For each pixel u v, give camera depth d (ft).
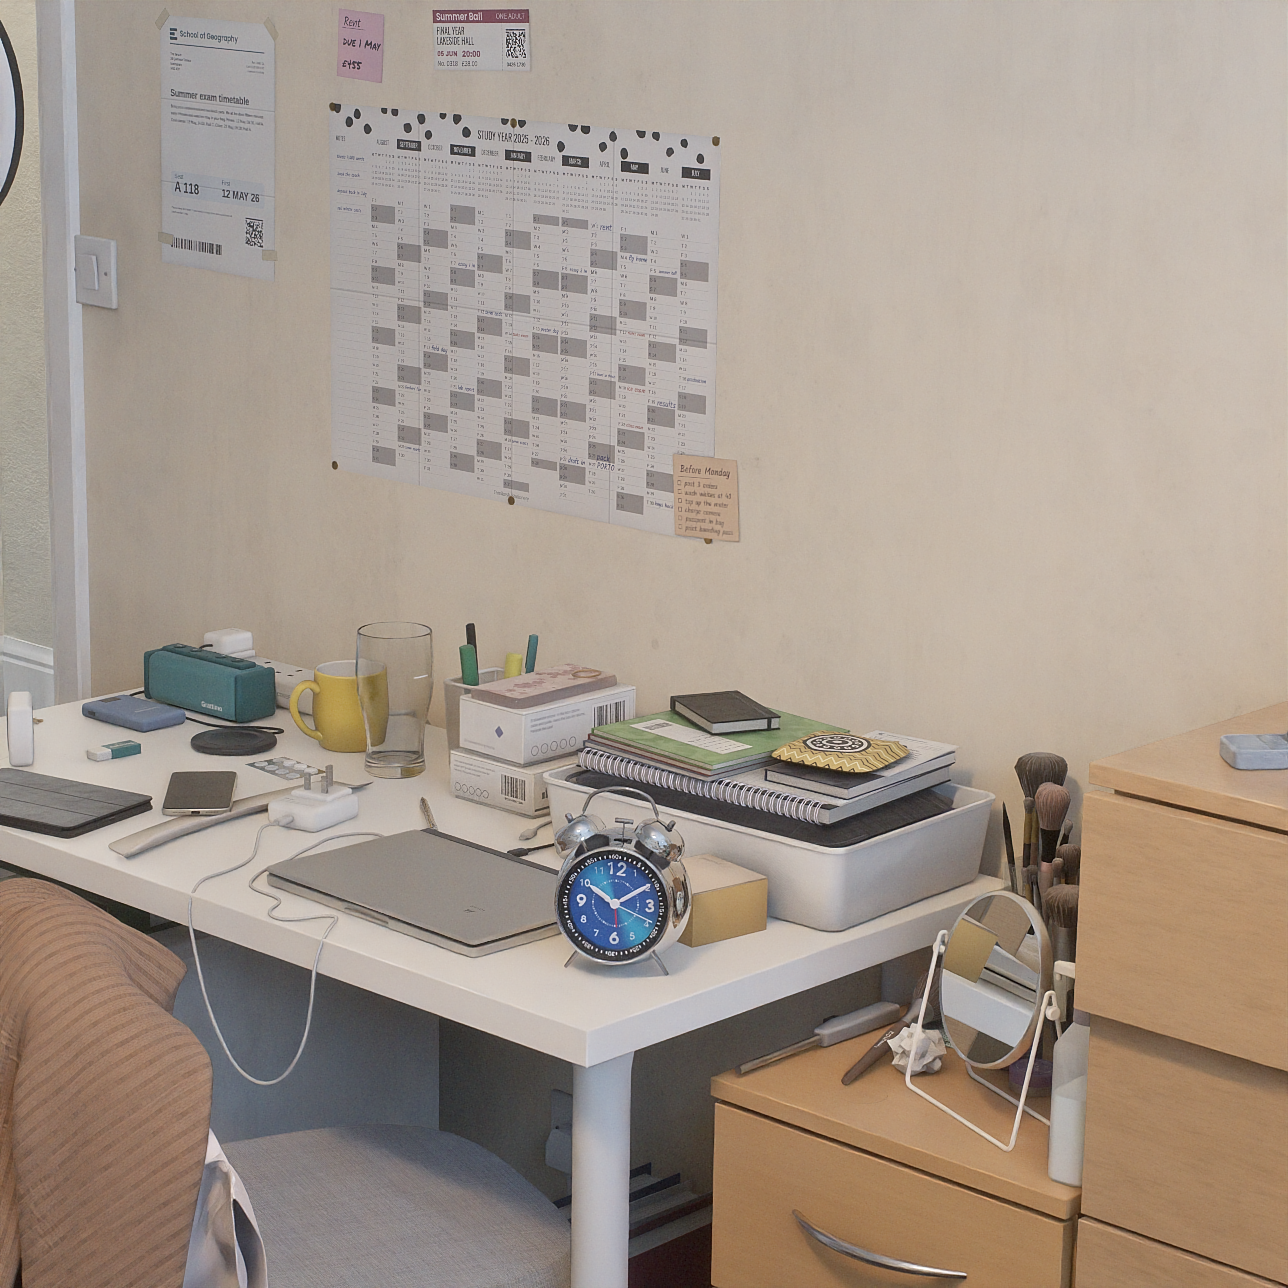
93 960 9.190
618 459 11.556
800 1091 9.618
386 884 10.213
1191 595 9.977
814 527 10.980
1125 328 9.990
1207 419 9.838
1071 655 10.326
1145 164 9.847
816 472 10.936
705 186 11.072
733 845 10.148
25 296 21.047
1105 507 10.146
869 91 10.528
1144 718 10.171
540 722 11.150
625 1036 9.256
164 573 13.452
